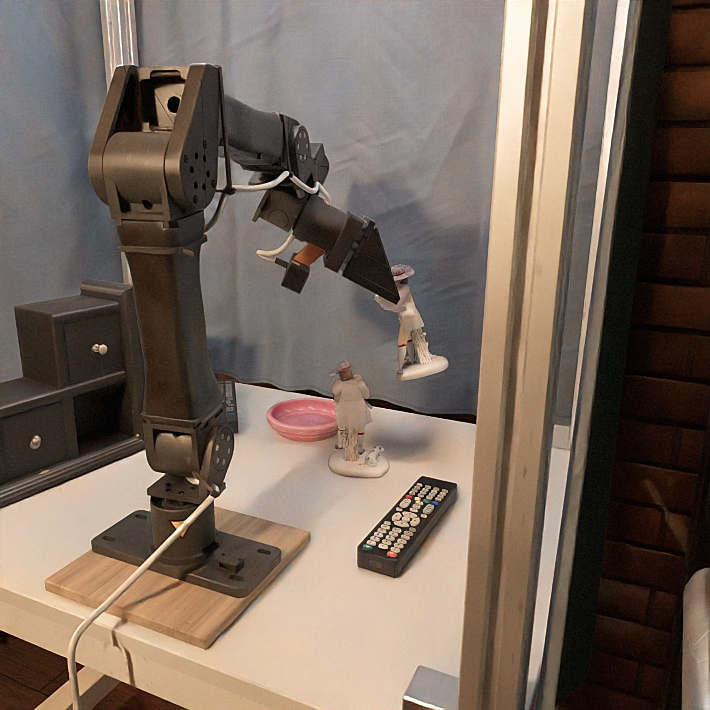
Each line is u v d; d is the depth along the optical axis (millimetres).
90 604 616
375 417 1078
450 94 965
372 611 619
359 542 729
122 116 584
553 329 365
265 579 646
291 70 1053
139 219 555
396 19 973
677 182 980
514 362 387
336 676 541
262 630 592
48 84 1055
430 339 1065
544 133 343
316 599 634
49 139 1069
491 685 450
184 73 564
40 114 1049
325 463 915
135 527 709
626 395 1084
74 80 1114
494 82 947
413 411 1266
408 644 577
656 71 428
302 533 721
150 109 595
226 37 1089
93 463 882
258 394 1175
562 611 410
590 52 350
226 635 585
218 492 625
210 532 663
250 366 1222
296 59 1049
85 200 1163
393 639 583
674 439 1074
